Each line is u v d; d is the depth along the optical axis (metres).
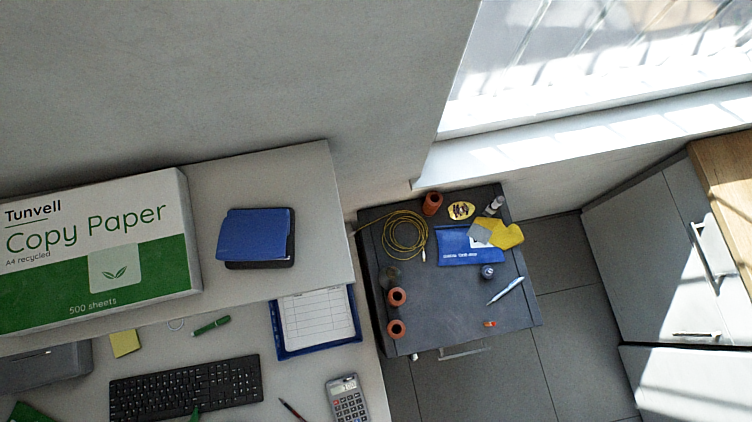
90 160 0.721
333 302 1.350
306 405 1.297
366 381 1.316
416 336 1.237
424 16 0.550
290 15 0.500
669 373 1.696
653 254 1.660
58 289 0.682
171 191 0.726
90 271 0.690
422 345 1.231
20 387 1.230
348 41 0.565
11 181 0.734
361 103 0.725
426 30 0.577
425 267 1.289
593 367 2.035
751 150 1.354
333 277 0.742
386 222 1.317
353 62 0.611
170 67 0.543
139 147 0.713
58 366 1.243
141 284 0.685
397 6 0.522
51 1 0.420
